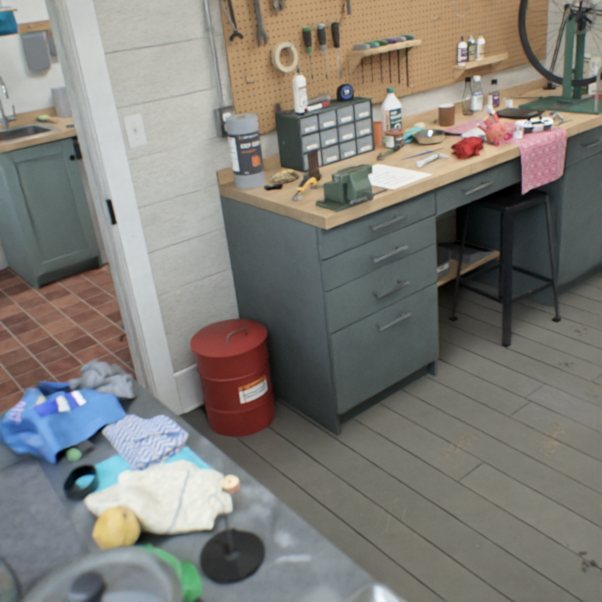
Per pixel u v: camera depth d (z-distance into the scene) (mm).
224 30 2573
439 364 3101
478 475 2423
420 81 3296
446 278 3398
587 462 2428
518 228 3484
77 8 2227
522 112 3319
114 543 970
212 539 1010
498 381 2934
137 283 2641
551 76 3425
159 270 2708
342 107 2823
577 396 2783
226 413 2715
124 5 2338
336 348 2536
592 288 3624
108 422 1287
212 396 2708
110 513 986
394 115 3108
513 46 3662
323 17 2839
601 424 2608
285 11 2716
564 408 2720
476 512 2264
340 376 2593
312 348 2627
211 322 2938
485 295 3223
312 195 2506
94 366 1395
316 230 2340
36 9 4454
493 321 3409
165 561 805
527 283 3560
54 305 4113
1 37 4371
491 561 2077
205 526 1029
